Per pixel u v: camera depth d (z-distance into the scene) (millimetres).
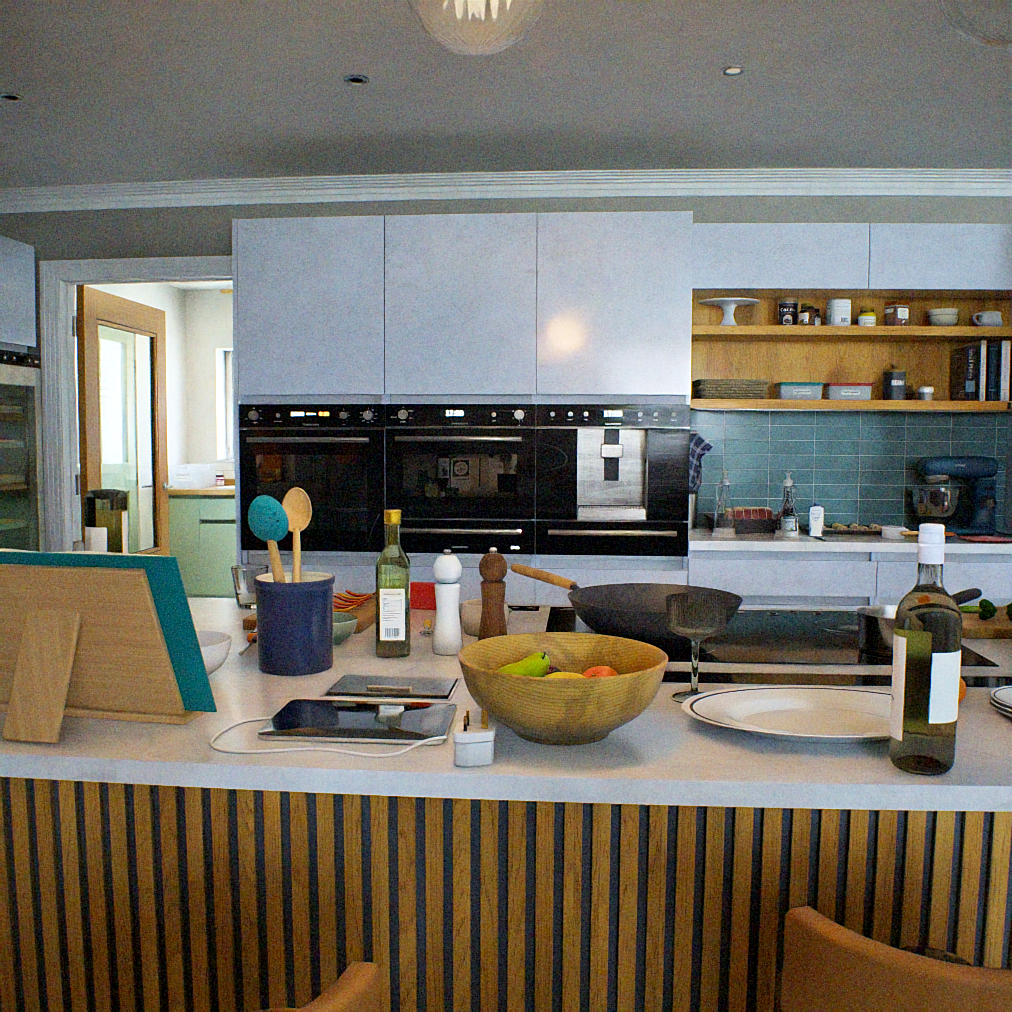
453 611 1756
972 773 1130
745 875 1423
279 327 3871
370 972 867
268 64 2966
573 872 1445
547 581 2012
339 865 1488
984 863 1404
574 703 1171
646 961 1446
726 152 3896
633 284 3741
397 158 4014
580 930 1452
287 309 3863
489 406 3823
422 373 3836
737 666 1675
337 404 3874
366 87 3177
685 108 3370
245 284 3869
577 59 2931
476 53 2888
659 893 1436
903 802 1097
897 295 4155
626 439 3946
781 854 1428
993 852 1390
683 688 1529
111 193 4449
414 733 1267
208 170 4177
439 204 4374
